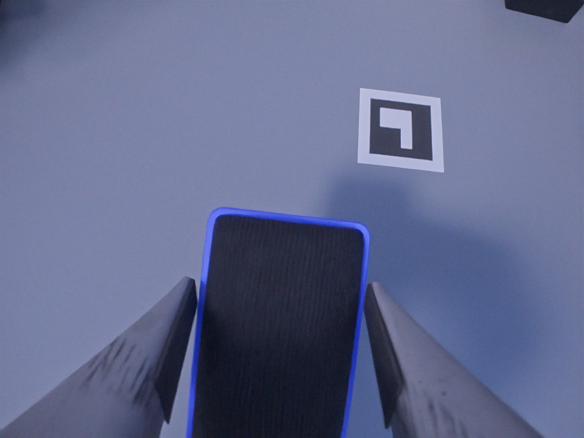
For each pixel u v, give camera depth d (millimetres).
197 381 139
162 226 266
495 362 245
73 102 293
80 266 256
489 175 284
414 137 290
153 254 260
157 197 271
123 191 272
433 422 89
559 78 314
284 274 128
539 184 283
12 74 300
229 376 129
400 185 279
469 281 260
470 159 287
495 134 294
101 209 268
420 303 255
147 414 96
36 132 284
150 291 253
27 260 256
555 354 246
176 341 120
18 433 81
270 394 128
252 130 289
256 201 273
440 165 284
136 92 296
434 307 254
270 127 290
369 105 298
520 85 309
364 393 238
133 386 97
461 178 282
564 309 256
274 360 128
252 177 278
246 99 296
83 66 303
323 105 296
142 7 322
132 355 107
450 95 303
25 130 285
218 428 130
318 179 279
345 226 147
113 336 243
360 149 286
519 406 236
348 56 311
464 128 295
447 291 258
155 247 261
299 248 130
